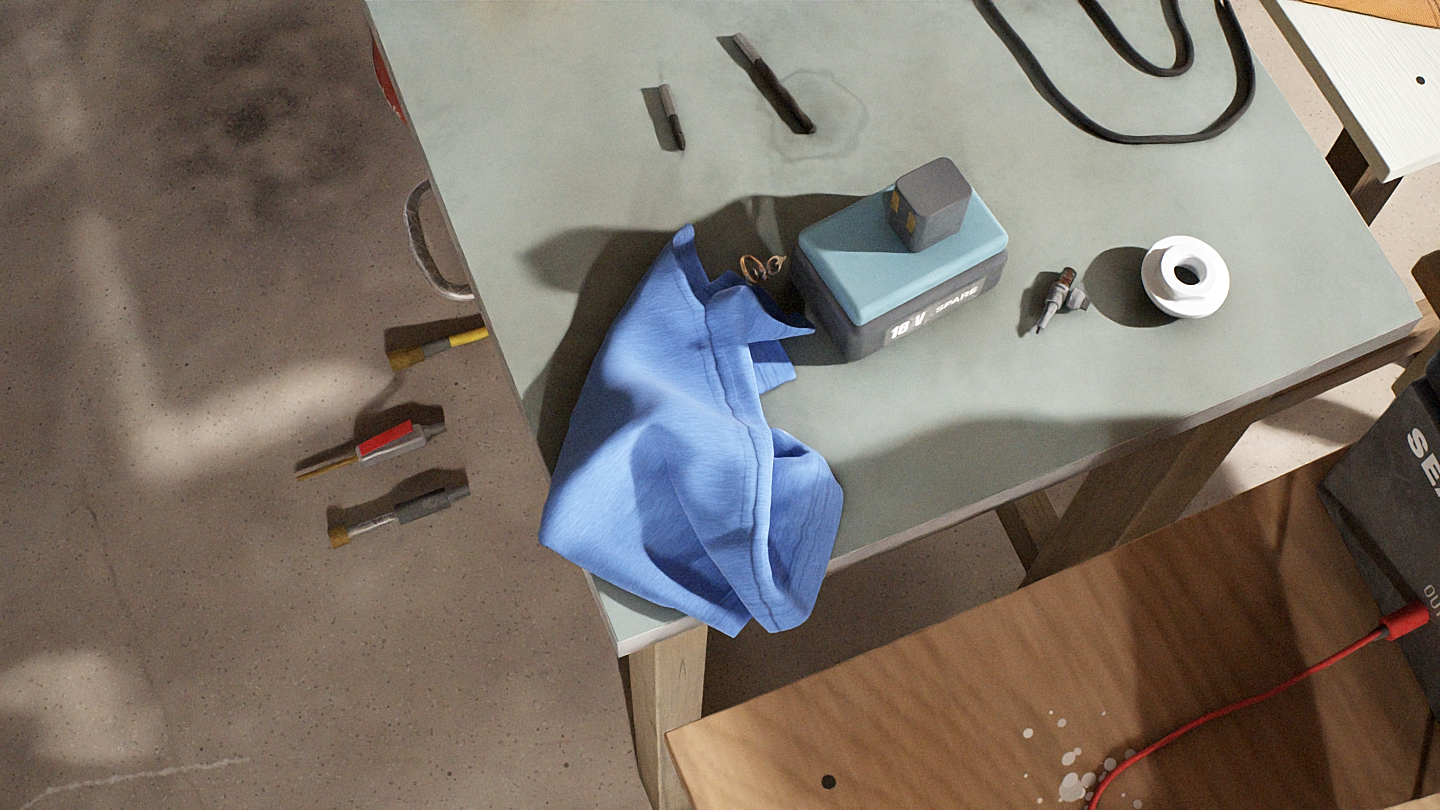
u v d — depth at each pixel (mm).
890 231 940
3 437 1886
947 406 958
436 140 1036
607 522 921
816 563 915
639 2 1081
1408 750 867
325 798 1711
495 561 1823
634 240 1005
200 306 1959
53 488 1859
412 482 1863
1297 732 874
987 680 889
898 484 938
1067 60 1063
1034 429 952
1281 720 877
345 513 1847
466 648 1781
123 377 1919
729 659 1776
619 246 1003
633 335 961
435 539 1834
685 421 910
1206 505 1848
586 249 1002
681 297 962
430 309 1955
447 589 1810
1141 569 915
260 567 1820
